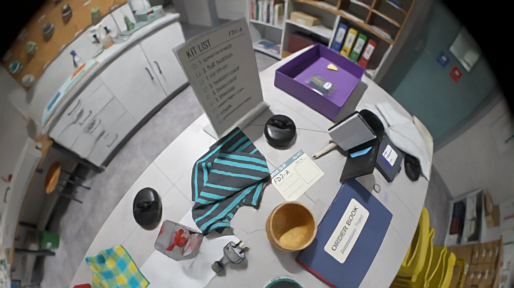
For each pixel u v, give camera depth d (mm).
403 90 1023
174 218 333
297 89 360
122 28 767
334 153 351
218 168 329
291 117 376
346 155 350
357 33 750
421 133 341
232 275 305
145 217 313
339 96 389
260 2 959
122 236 328
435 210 1146
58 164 915
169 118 1474
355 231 296
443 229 1085
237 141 354
